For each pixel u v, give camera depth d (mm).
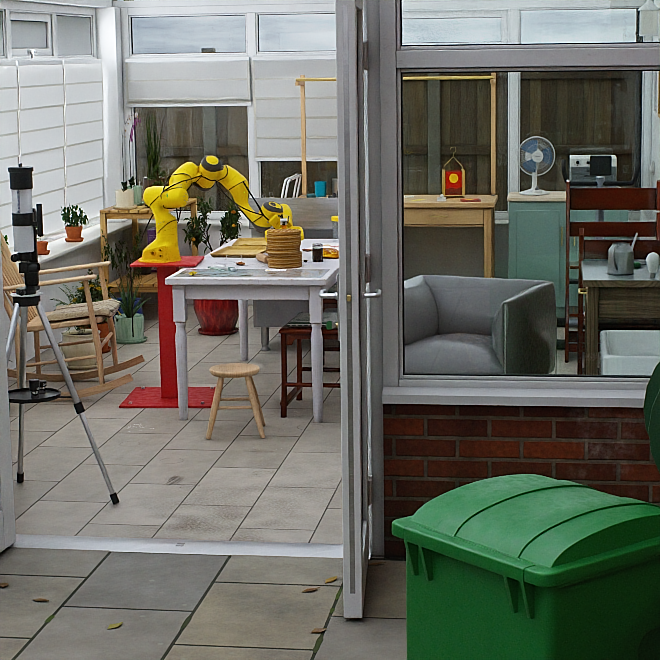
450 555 3381
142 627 5092
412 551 3507
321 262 8355
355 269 4914
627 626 3354
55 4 10553
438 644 3498
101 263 8873
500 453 5637
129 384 8892
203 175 8495
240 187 8512
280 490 6683
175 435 7680
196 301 10410
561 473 5618
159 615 5200
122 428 7840
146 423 7940
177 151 13044
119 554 5847
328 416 8035
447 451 5662
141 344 10124
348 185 4871
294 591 5418
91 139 11279
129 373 8450
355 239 4898
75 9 10990
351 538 5059
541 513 3411
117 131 11589
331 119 11472
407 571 3556
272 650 4881
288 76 11445
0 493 5837
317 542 5962
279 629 5060
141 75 11595
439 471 5679
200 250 11651
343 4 4780
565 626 3235
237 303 10416
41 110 10180
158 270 8353
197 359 9596
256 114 11533
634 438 5560
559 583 3184
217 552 5848
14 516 5946
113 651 4888
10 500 5908
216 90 11536
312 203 9538
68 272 10426
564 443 5598
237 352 9803
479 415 5624
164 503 6512
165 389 8459
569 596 3231
